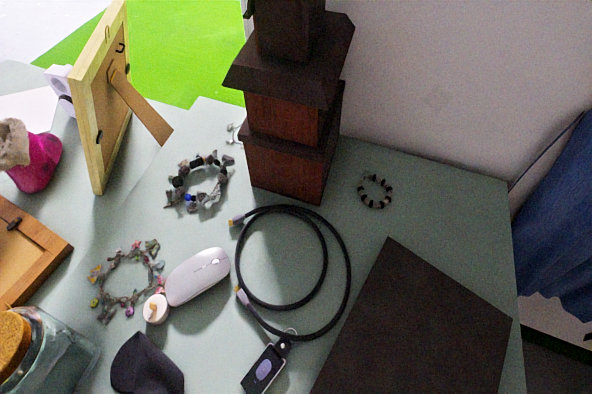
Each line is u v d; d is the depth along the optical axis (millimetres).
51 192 674
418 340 435
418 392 400
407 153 686
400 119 633
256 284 504
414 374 412
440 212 571
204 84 2233
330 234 551
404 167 631
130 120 798
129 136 765
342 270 514
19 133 618
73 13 2894
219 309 483
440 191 597
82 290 504
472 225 554
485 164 629
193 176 631
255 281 506
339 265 519
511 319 447
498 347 428
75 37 2646
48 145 700
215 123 716
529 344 1251
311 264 521
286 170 541
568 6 416
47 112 821
